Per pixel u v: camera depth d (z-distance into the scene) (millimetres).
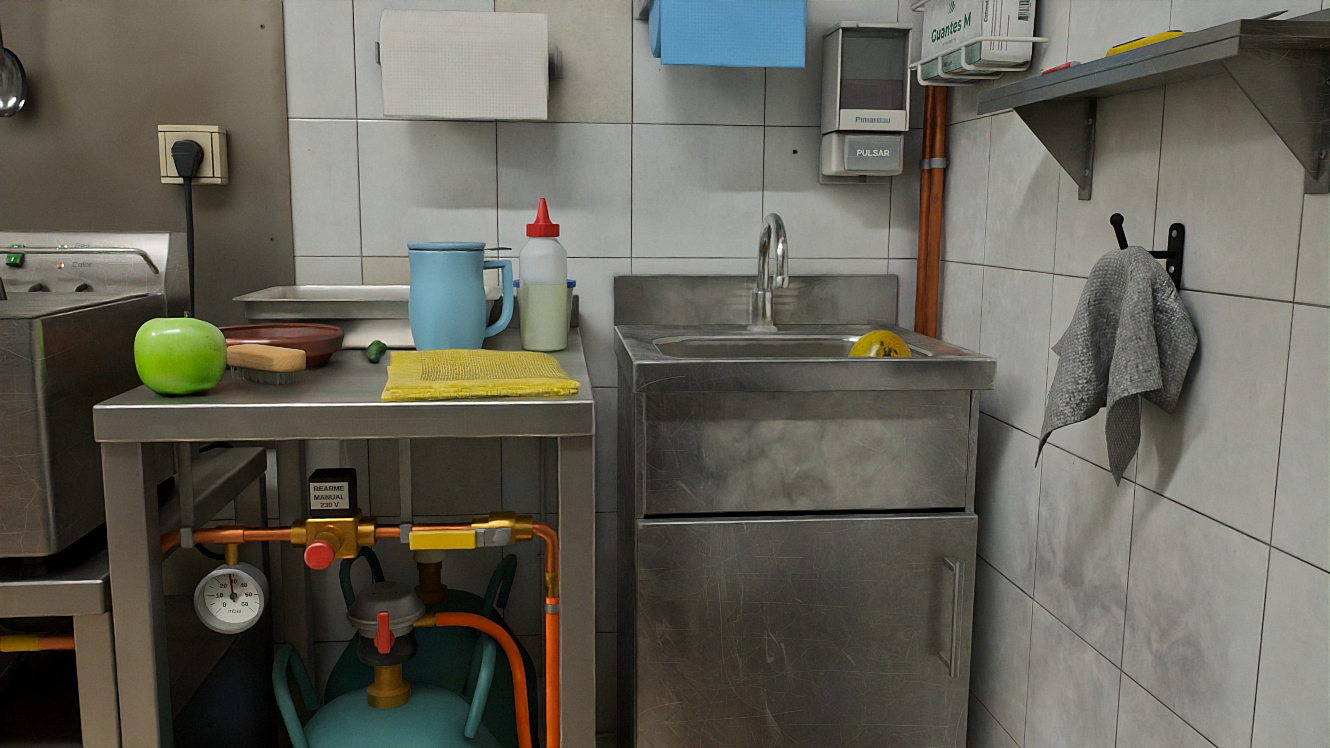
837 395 1297
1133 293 954
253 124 1525
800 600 1310
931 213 1568
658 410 1277
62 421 966
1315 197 812
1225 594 924
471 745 1152
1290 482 842
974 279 1472
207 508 1262
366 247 1570
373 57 1532
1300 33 737
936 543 1317
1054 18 1232
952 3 1348
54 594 965
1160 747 1026
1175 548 999
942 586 1327
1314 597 816
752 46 1394
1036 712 1291
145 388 1007
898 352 1389
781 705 1329
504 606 1517
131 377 1124
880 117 1525
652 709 1312
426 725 1134
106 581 977
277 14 1506
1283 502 850
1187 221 976
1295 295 835
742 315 1629
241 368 1117
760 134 1604
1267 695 871
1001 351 1385
